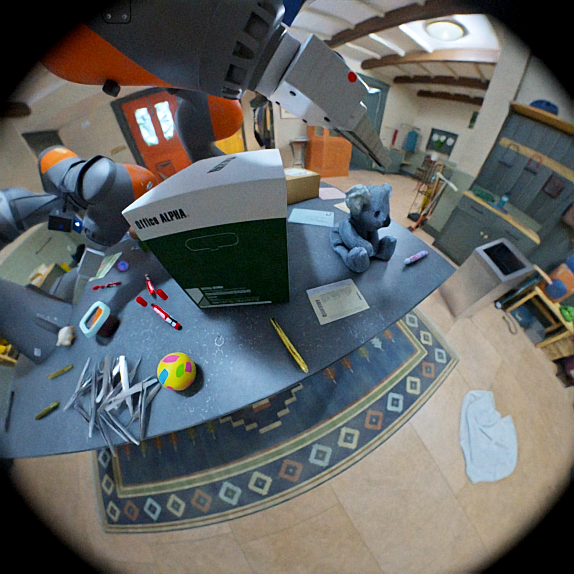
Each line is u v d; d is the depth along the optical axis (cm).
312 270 39.0
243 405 21.8
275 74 7.4
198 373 24.6
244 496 49.7
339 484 53.3
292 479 56.1
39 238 107.9
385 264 40.1
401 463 55.4
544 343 66.3
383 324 29.7
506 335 90.5
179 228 17.1
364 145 14.8
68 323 29.2
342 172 340.9
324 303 33.1
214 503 45.6
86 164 14.8
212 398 22.2
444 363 86.9
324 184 80.7
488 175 94.6
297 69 6.4
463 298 100.3
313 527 39.4
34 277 92.1
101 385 20.7
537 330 81.9
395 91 233.0
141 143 207.6
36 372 18.0
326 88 7.7
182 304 33.7
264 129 320.3
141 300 31.7
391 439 64.8
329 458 62.2
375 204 29.1
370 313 31.3
